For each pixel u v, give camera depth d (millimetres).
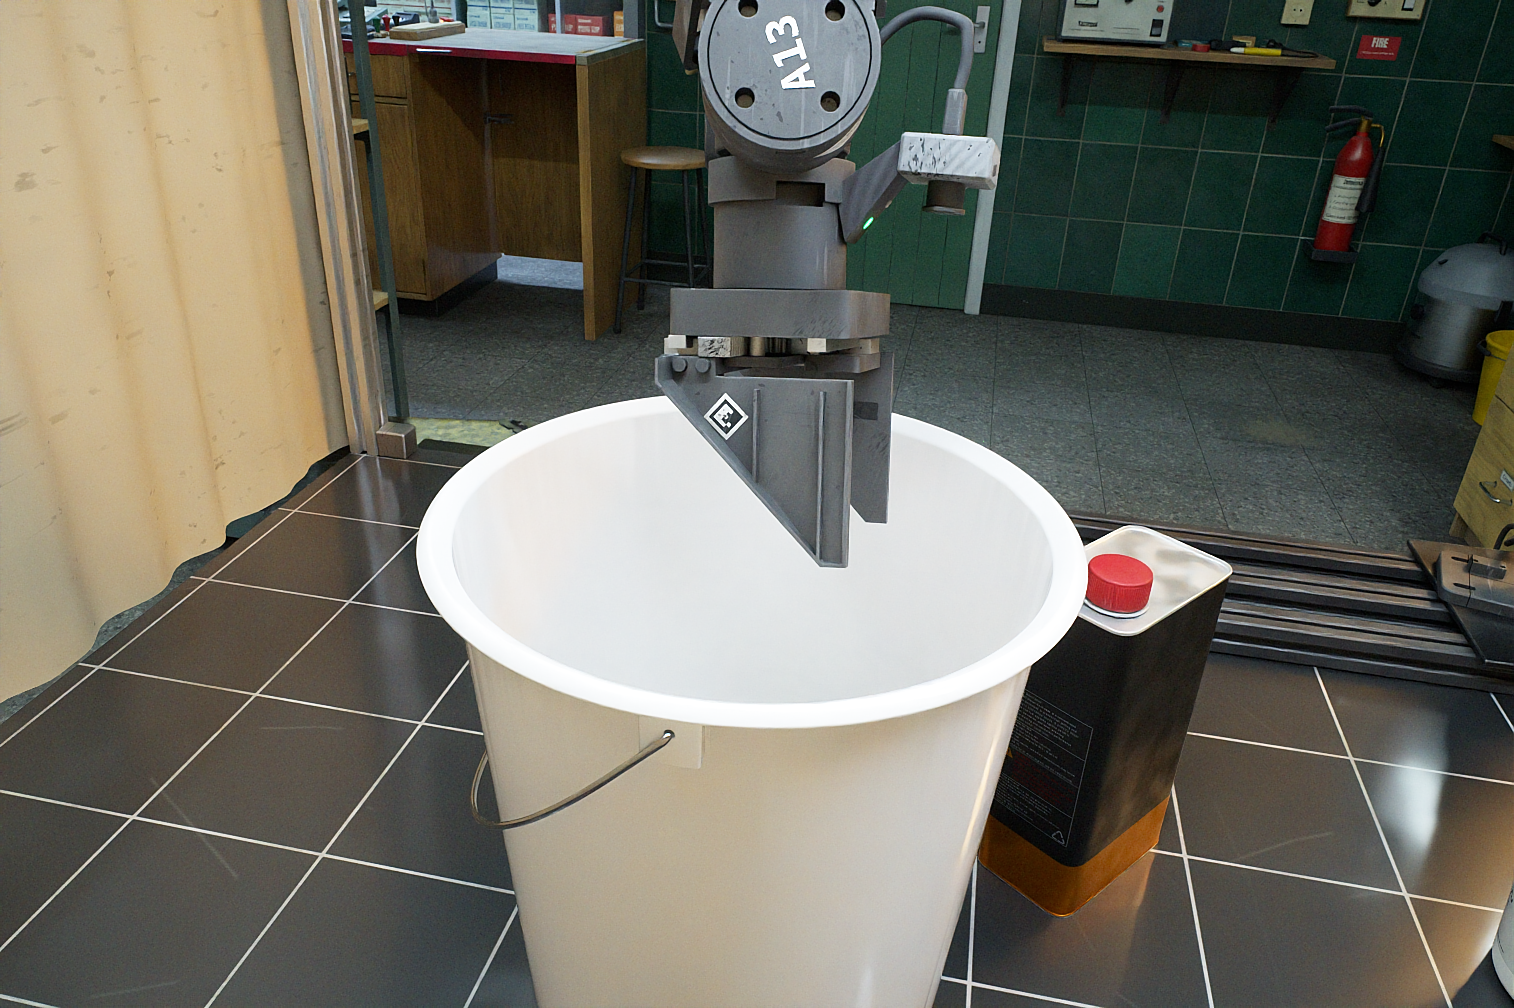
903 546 593
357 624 858
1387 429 3442
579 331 3957
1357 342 4080
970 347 3967
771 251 446
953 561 568
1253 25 3703
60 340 767
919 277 4306
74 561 796
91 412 799
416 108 3664
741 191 444
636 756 367
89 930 595
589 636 608
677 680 653
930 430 570
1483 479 2656
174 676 792
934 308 4357
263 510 2458
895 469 583
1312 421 3476
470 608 410
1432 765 759
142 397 856
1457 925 635
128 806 677
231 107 895
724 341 434
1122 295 4180
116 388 814
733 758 383
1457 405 3647
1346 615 901
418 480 1076
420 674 805
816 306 422
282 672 801
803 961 445
